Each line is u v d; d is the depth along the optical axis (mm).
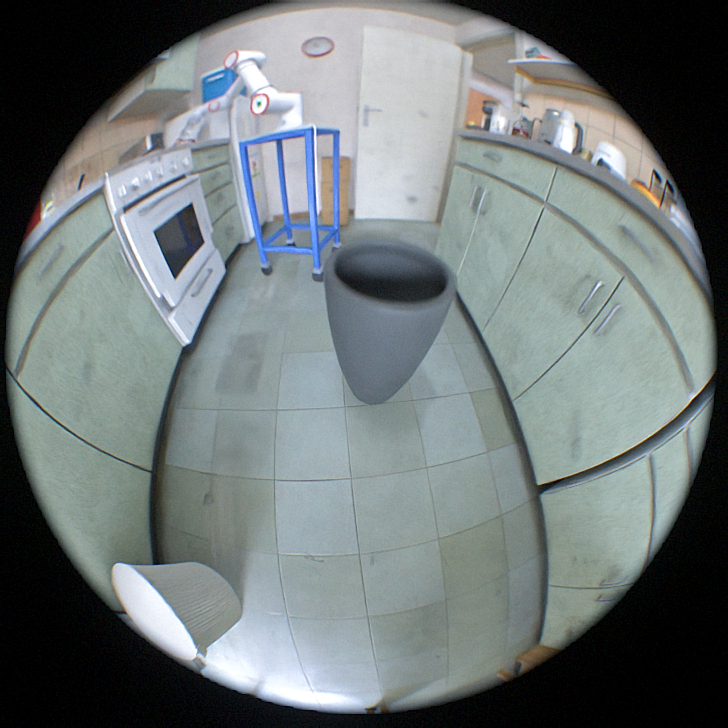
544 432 504
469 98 1305
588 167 177
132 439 400
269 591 358
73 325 196
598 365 320
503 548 441
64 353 164
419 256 504
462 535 497
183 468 563
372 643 246
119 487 273
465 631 236
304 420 731
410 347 428
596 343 325
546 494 451
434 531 515
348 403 778
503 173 514
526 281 567
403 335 393
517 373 653
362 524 534
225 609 221
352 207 1847
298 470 626
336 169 916
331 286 385
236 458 625
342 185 1405
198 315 830
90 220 172
